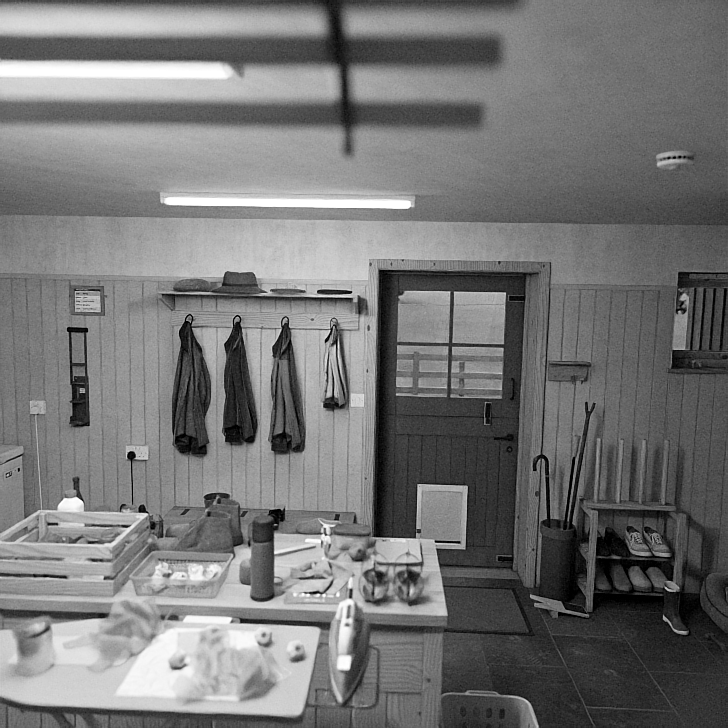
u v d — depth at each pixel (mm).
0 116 632
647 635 3446
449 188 2638
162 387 3969
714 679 3059
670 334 3793
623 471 3893
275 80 1359
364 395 3916
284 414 3786
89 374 3981
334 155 2065
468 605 3720
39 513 2243
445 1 436
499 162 2122
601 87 1364
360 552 2251
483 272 3925
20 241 3911
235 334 3774
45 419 4029
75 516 2252
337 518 3868
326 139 1858
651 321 3790
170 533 2388
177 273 3888
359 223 3806
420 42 523
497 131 1733
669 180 2382
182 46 531
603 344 3817
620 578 3742
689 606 3786
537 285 3819
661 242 3739
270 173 2392
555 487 3922
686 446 3859
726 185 2463
